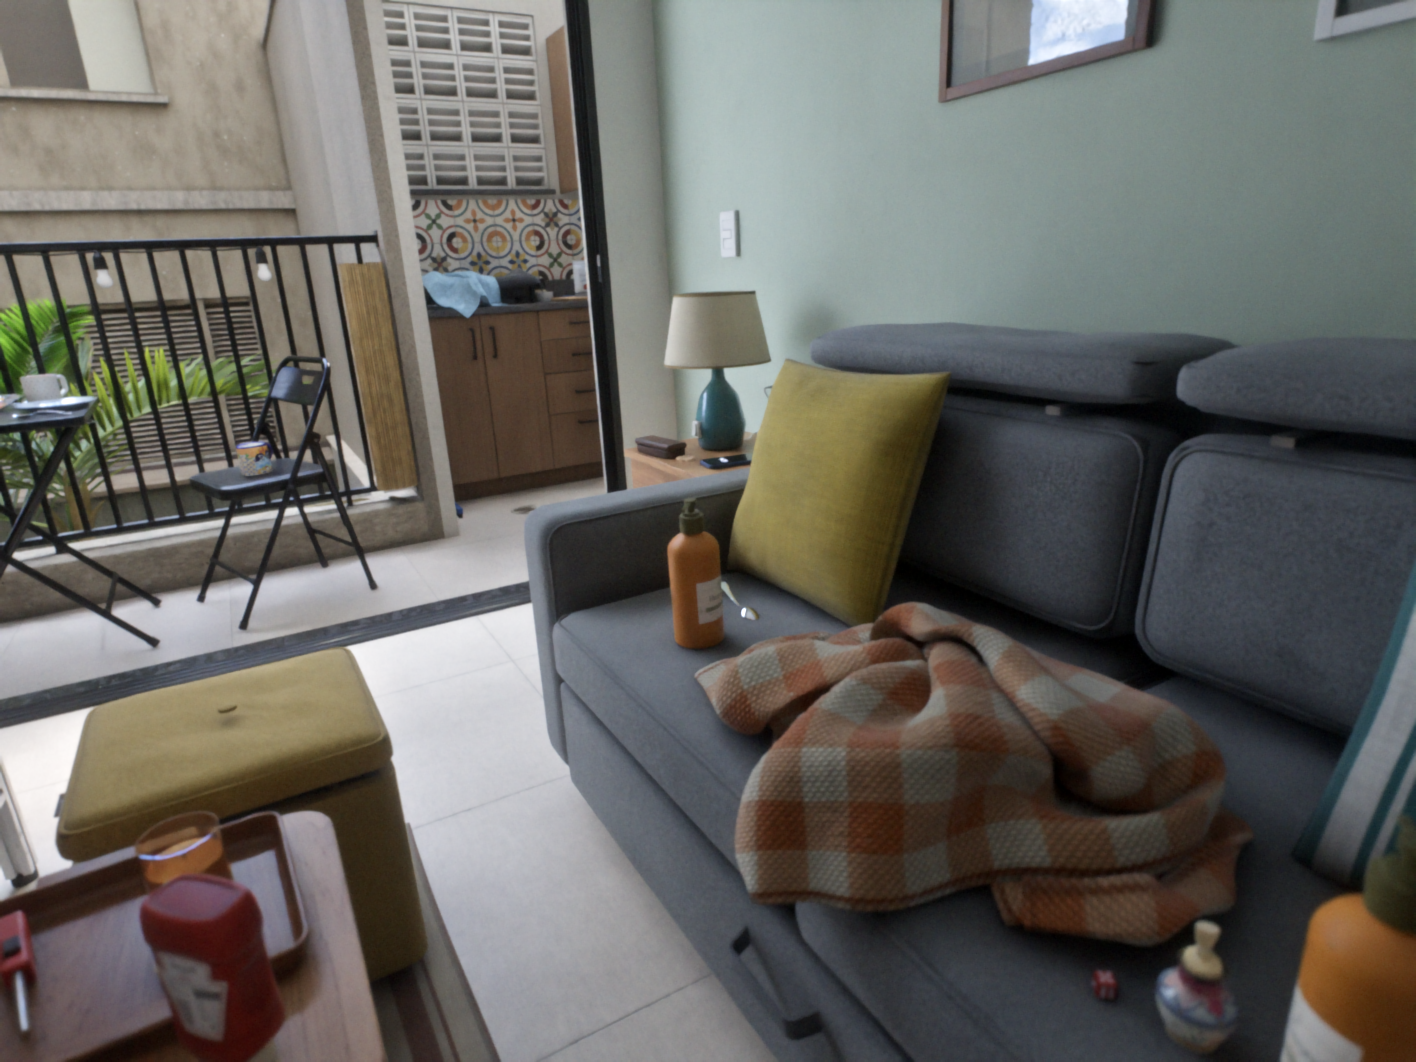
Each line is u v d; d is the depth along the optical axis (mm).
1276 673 918
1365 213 1042
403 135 3965
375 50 2896
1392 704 711
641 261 2605
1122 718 789
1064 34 1335
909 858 746
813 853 785
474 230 4164
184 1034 629
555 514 1496
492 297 3889
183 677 2285
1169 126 1228
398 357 3240
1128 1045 612
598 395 2838
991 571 1252
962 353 1262
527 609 2649
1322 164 1072
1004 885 745
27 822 1688
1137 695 841
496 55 4039
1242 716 1029
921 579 1531
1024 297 1505
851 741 791
